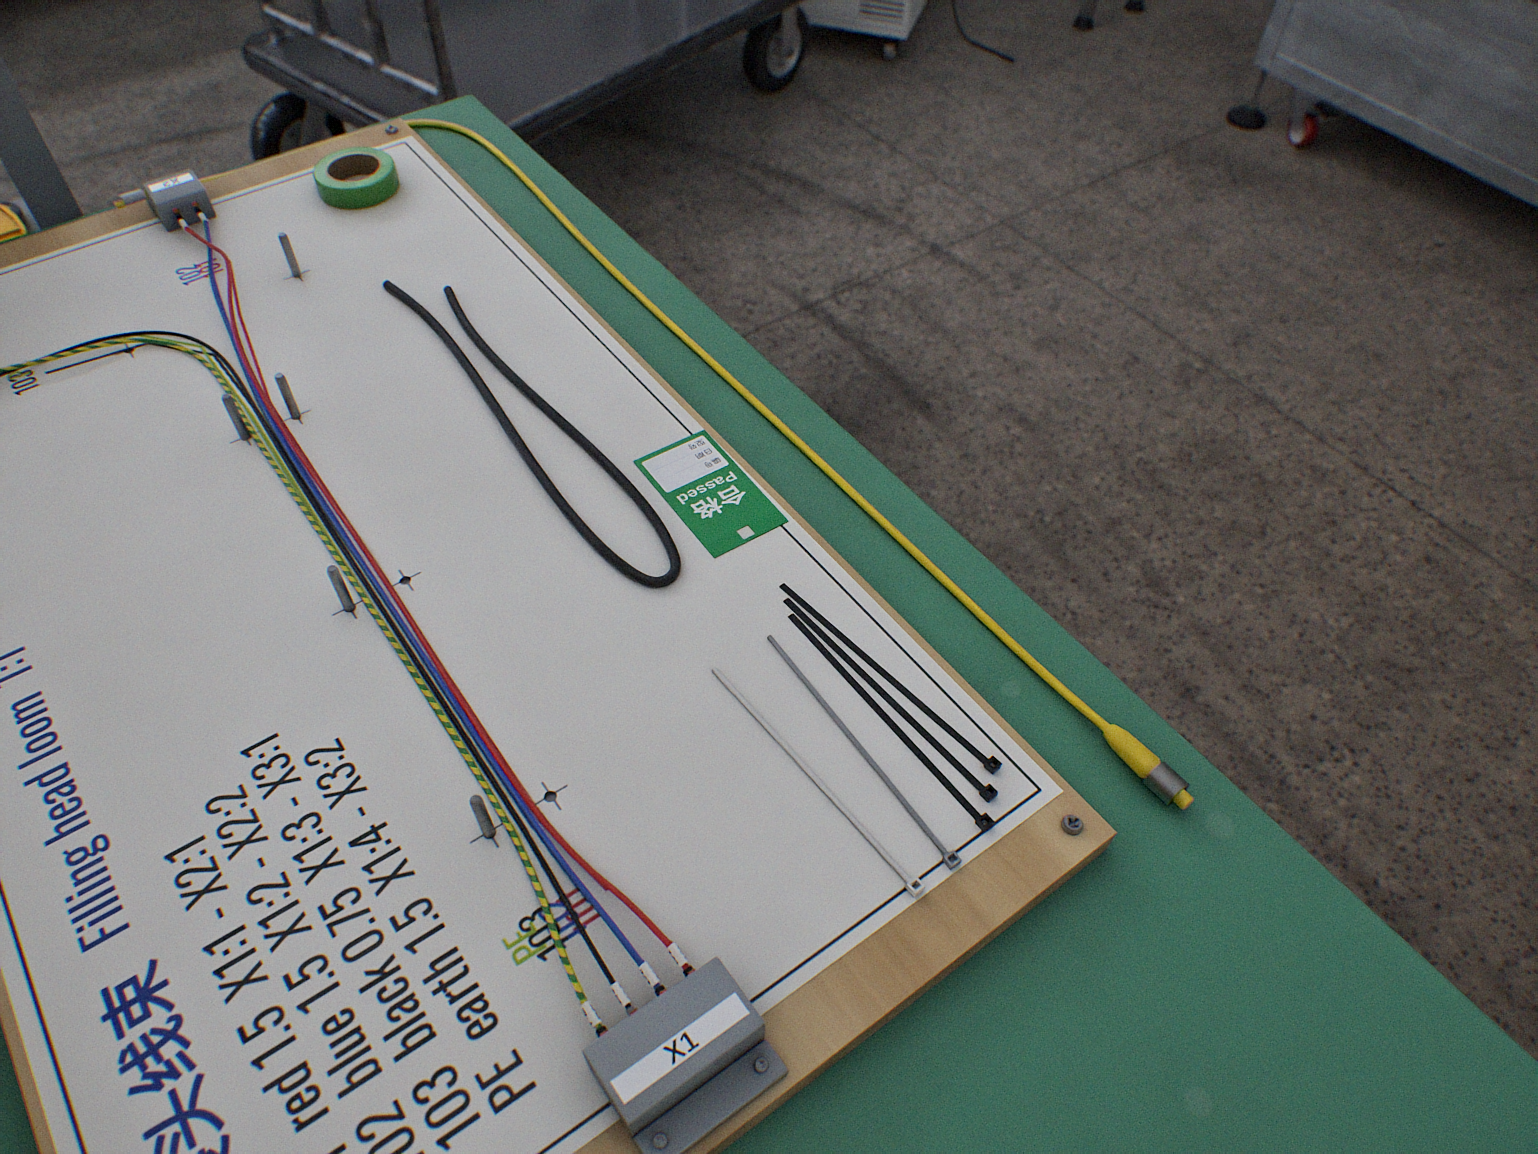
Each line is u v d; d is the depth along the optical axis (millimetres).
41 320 725
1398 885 1362
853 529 648
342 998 454
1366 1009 479
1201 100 2607
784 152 2402
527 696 549
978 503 1753
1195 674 1556
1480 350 2037
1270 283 2148
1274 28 2368
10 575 589
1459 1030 474
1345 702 1532
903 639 577
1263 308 2097
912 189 2321
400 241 789
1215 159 2437
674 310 773
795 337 2001
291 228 796
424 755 527
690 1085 423
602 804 513
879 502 662
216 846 494
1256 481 1802
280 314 734
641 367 707
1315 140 2505
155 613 575
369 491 634
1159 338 2029
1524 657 1589
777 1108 448
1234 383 1955
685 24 2152
